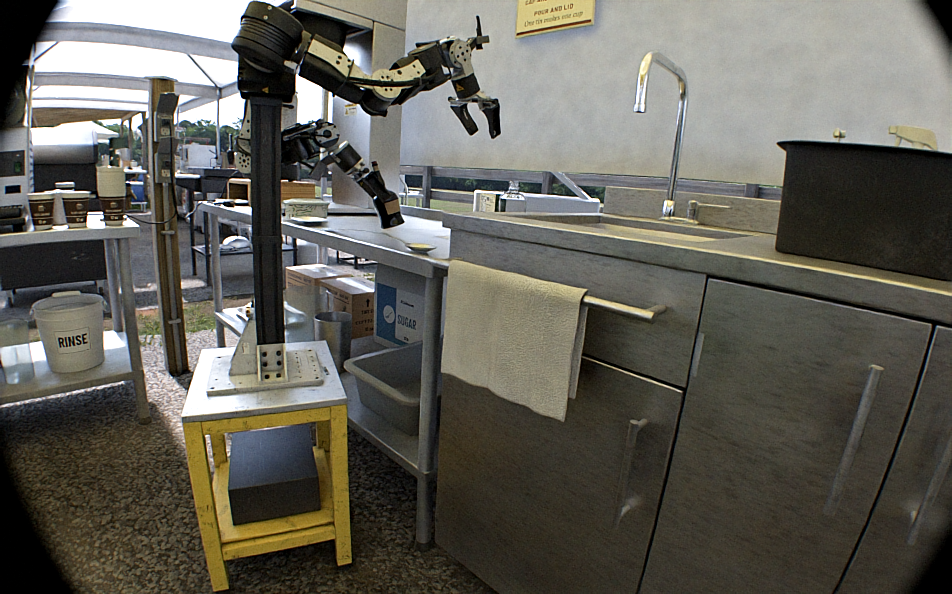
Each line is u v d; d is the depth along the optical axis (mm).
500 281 704
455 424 936
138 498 1169
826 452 488
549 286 649
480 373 759
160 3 4727
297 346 1198
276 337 1005
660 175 1272
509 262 787
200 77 6638
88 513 1065
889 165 489
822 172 543
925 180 465
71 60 5171
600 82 1368
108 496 1149
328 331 1519
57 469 1202
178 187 7611
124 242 1390
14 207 1157
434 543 1162
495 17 1608
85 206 1287
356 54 1731
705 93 1163
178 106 8912
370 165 1756
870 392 419
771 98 1059
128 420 1544
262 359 987
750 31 1063
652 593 663
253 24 700
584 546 745
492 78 1655
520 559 854
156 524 1088
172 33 4035
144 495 1185
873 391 417
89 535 991
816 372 489
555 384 655
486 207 1512
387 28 1676
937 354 404
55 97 7267
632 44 1284
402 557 1105
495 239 803
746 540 560
